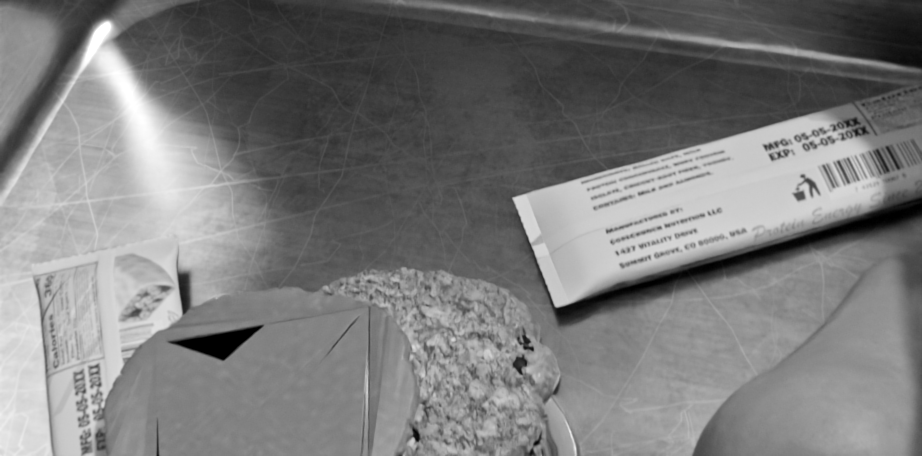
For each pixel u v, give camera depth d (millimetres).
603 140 542
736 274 506
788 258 507
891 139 509
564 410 485
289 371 473
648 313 502
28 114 573
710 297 502
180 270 532
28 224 550
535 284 513
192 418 467
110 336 501
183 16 598
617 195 512
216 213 544
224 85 576
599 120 548
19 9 560
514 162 541
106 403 475
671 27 560
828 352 426
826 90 544
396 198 539
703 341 494
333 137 557
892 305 447
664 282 507
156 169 558
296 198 543
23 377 515
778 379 417
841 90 543
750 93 547
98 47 594
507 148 545
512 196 533
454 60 571
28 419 506
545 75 562
